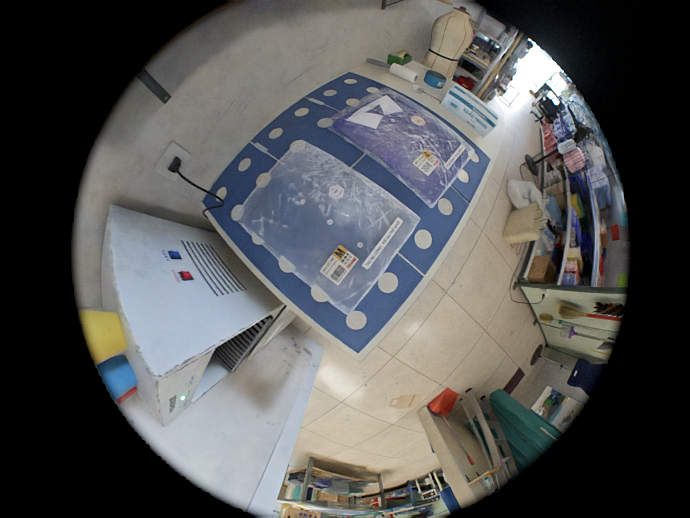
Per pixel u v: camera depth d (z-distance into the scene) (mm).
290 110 387
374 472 927
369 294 353
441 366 1063
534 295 894
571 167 454
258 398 403
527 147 1216
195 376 147
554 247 962
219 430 182
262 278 358
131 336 56
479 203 1147
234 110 268
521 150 1206
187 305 180
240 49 120
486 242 1126
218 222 363
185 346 125
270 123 383
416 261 357
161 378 63
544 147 1088
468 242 1126
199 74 105
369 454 977
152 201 212
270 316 395
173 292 168
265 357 633
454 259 1118
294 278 356
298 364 755
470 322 1085
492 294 1098
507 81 1143
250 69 194
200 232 379
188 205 343
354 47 305
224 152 347
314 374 757
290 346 853
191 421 137
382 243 329
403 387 1053
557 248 926
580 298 351
